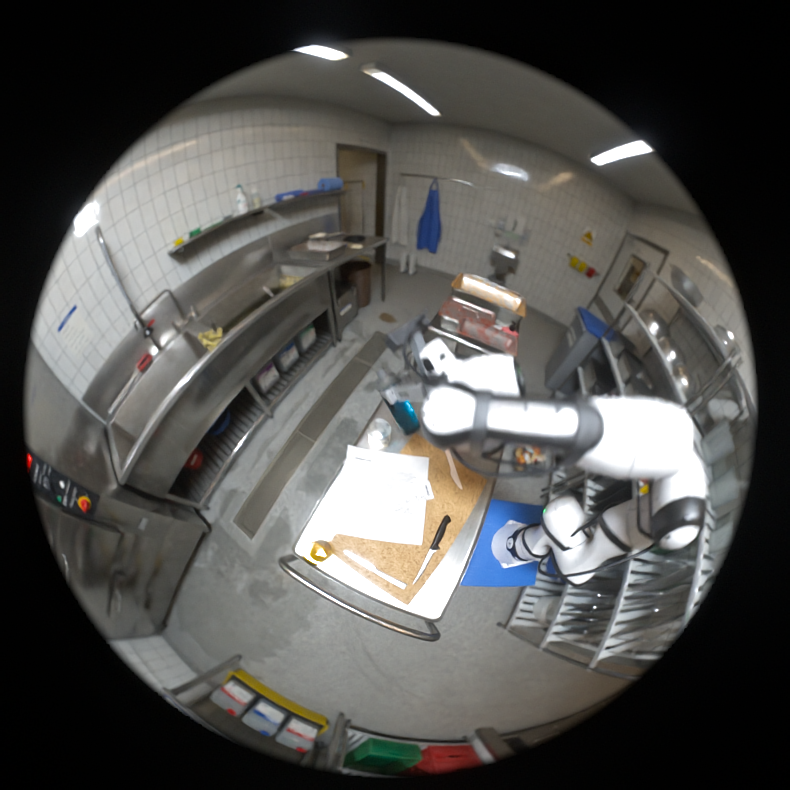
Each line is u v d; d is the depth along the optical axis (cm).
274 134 62.2
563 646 52.2
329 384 196.1
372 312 261.1
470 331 107.2
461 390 27.5
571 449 17.9
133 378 81.6
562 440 18.4
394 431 82.8
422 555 58.7
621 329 140.1
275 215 132.4
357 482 71.5
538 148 90.6
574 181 101.9
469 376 35.6
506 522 67.5
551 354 244.8
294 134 74.7
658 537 9.0
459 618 97.2
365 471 73.7
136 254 45.9
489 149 127.4
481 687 56.1
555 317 281.1
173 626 50.7
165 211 46.1
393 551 59.3
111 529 30.2
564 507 36.1
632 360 91.7
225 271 123.9
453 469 74.7
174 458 86.0
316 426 186.2
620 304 142.3
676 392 39.8
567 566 30.1
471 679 63.2
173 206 49.0
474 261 287.3
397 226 287.8
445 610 47.2
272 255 158.0
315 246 173.3
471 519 65.5
